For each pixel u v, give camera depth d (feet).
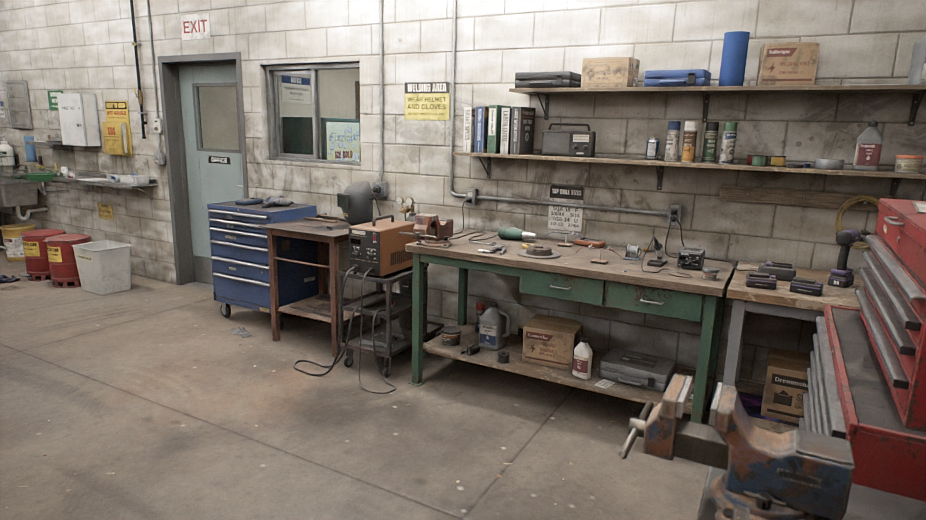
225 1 15.451
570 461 9.226
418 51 12.968
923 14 8.768
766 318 10.564
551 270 9.852
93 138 18.983
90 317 15.351
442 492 8.377
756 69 9.934
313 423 10.213
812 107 9.650
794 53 9.006
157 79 17.309
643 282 9.146
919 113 9.003
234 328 14.712
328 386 11.670
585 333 12.286
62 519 7.609
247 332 14.488
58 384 11.452
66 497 8.051
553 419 10.574
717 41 10.143
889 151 9.265
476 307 12.651
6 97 21.489
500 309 13.163
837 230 9.569
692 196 10.787
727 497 3.404
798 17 9.521
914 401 3.980
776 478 3.260
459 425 10.274
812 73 8.966
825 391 5.344
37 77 20.287
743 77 9.632
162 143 17.725
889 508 3.468
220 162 17.385
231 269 14.805
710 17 10.121
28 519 7.592
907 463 3.926
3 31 20.806
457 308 13.706
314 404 10.906
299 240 14.662
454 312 13.767
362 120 14.035
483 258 10.436
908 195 9.251
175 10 16.413
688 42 10.365
